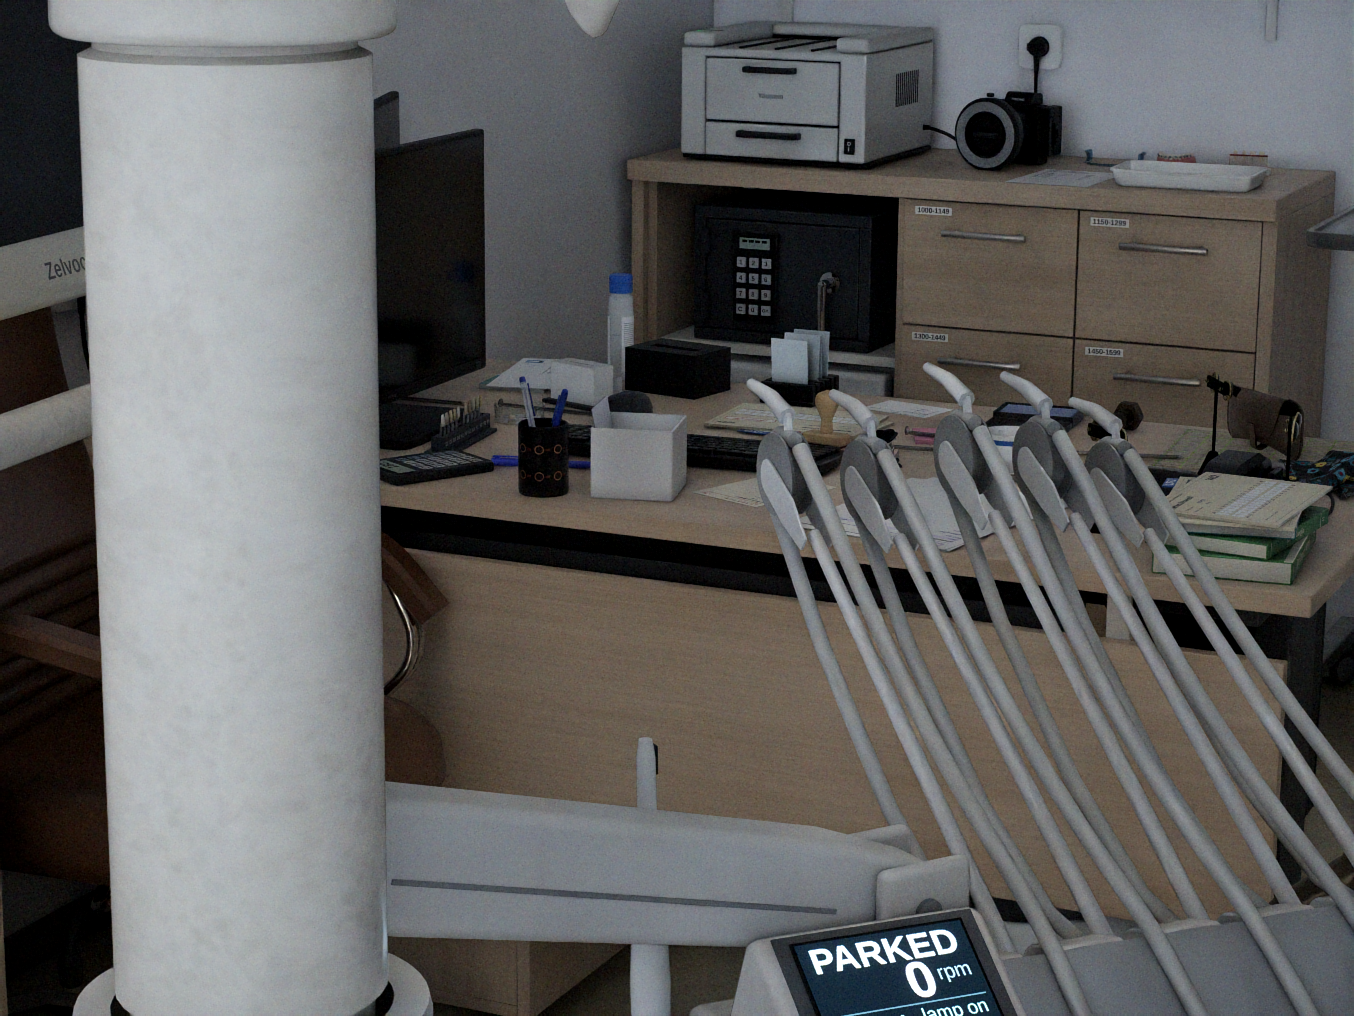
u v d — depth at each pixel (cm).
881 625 169.3
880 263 526.9
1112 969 153.8
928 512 340.0
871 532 180.8
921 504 343.9
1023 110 524.9
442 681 357.5
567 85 513.1
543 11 502.0
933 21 547.4
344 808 81.6
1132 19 531.0
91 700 344.6
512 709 354.0
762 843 149.3
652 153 547.7
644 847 145.4
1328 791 470.9
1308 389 518.9
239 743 79.7
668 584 341.5
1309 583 310.9
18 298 122.4
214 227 76.3
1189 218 490.6
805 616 177.5
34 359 343.3
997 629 181.0
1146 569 316.2
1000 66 543.6
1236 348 491.8
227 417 77.5
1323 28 516.7
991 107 514.7
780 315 532.3
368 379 80.2
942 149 550.0
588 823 143.6
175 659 79.3
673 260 543.9
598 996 387.5
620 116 533.6
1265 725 176.6
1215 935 157.1
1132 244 491.8
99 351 78.9
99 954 400.5
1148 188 494.7
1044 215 501.4
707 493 349.6
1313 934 158.7
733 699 340.6
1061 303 503.4
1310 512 323.7
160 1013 82.1
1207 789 317.7
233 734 79.6
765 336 534.3
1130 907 157.1
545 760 353.5
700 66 525.0
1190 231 491.0
